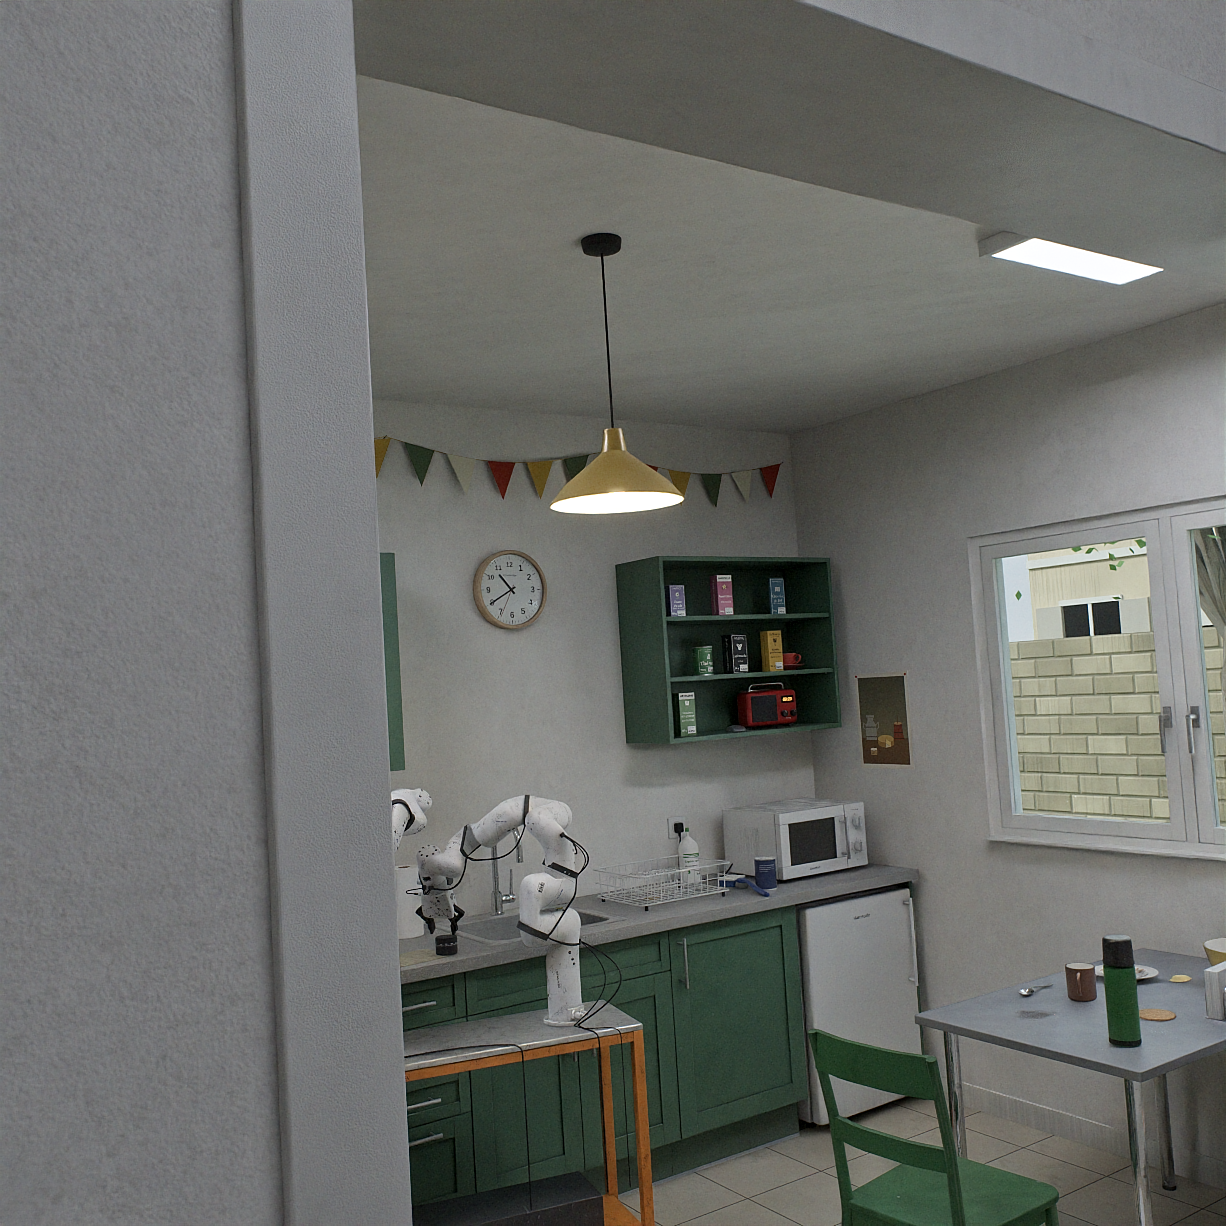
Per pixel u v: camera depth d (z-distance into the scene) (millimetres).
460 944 3911
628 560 4928
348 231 458
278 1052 424
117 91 423
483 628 4534
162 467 421
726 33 629
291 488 437
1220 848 3862
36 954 386
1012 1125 4478
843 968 4598
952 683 4728
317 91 456
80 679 400
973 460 4625
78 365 408
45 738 393
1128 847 4097
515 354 3903
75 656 400
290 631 433
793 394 4702
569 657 4733
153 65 431
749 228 2927
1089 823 4255
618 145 2432
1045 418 4355
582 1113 3930
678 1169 4196
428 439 4473
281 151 446
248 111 440
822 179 823
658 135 742
